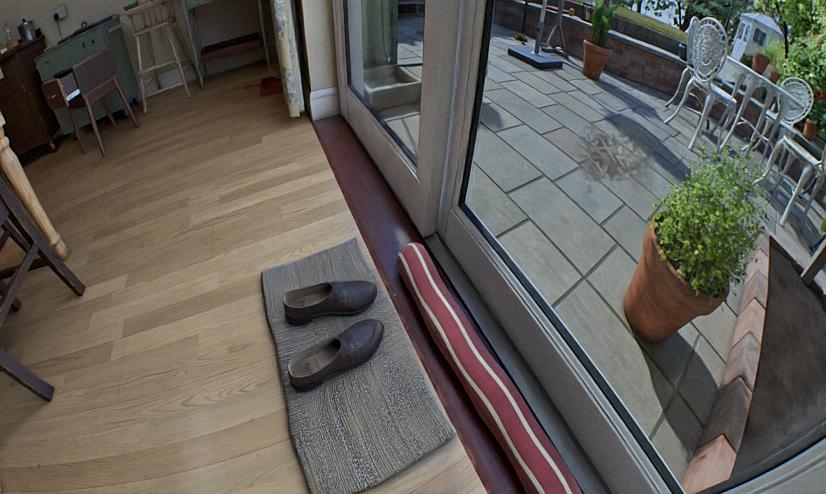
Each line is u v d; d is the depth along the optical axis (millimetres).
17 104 1278
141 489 399
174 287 814
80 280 787
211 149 1442
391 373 645
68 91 1165
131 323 701
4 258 800
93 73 1314
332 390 618
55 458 364
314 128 1547
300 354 613
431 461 510
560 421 528
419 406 583
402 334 714
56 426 421
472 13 571
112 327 679
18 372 382
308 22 1335
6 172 562
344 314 751
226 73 2472
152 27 1736
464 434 542
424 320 720
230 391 606
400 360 664
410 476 491
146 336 679
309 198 1132
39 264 616
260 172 1268
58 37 1547
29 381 409
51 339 595
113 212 1078
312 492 453
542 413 549
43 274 778
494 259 719
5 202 465
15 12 1181
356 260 890
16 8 1174
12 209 490
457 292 817
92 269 832
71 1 1490
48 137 1554
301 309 701
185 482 438
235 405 583
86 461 395
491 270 729
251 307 783
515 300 653
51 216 1051
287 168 1284
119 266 856
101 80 1387
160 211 1083
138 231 993
